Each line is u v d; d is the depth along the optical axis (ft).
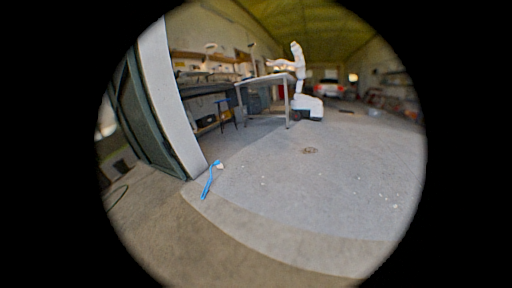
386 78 7.208
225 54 6.344
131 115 1.880
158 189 2.278
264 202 1.808
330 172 2.134
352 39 9.374
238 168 2.801
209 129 6.817
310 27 9.274
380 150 2.325
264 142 3.950
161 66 1.260
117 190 2.143
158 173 3.037
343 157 2.478
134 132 2.479
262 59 11.697
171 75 1.528
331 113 6.945
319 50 17.545
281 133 4.492
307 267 0.789
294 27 9.885
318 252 0.917
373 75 10.396
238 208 1.752
